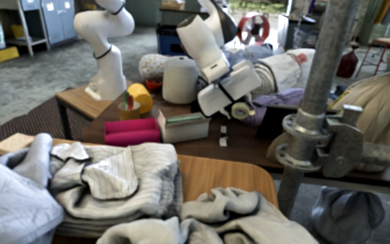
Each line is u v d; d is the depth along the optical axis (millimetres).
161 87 1298
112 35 1130
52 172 547
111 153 631
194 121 837
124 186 496
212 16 794
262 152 848
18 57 4069
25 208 396
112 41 5468
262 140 914
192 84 1112
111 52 1140
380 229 1524
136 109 933
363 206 1280
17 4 3791
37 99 2776
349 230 1314
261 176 694
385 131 720
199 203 527
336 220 1379
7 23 4321
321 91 551
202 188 640
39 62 3911
